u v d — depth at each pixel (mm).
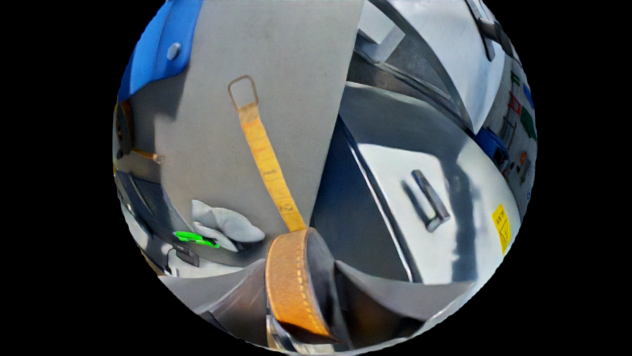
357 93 743
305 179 236
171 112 141
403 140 450
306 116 185
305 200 261
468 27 166
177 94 133
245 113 96
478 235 185
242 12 109
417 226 217
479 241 170
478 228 202
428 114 781
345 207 405
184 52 101
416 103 912
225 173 206
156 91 117
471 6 114
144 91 105
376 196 290
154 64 85
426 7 154
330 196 519
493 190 324
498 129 1830
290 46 141
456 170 378
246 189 228
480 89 257
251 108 96
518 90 1099
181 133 160
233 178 213
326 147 213
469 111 286
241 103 162
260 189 232
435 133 570
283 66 151
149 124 134
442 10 153
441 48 198
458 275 121
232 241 270
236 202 241
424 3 150
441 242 188
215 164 195
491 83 252
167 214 234
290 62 150
